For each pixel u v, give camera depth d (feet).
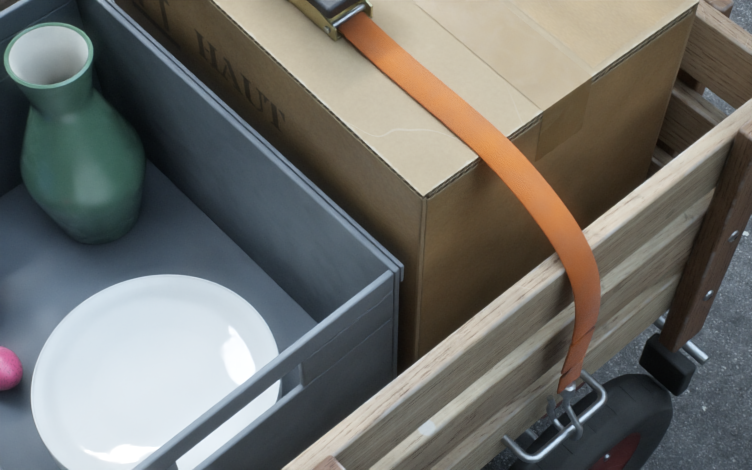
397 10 3.171
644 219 3.085
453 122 2.970
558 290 2.993
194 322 3.652
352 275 3.317
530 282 2.916
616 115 3.318
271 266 3.782
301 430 3.328
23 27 3.614
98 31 3.709
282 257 3.658
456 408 3.099
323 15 3.092
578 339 3.123
